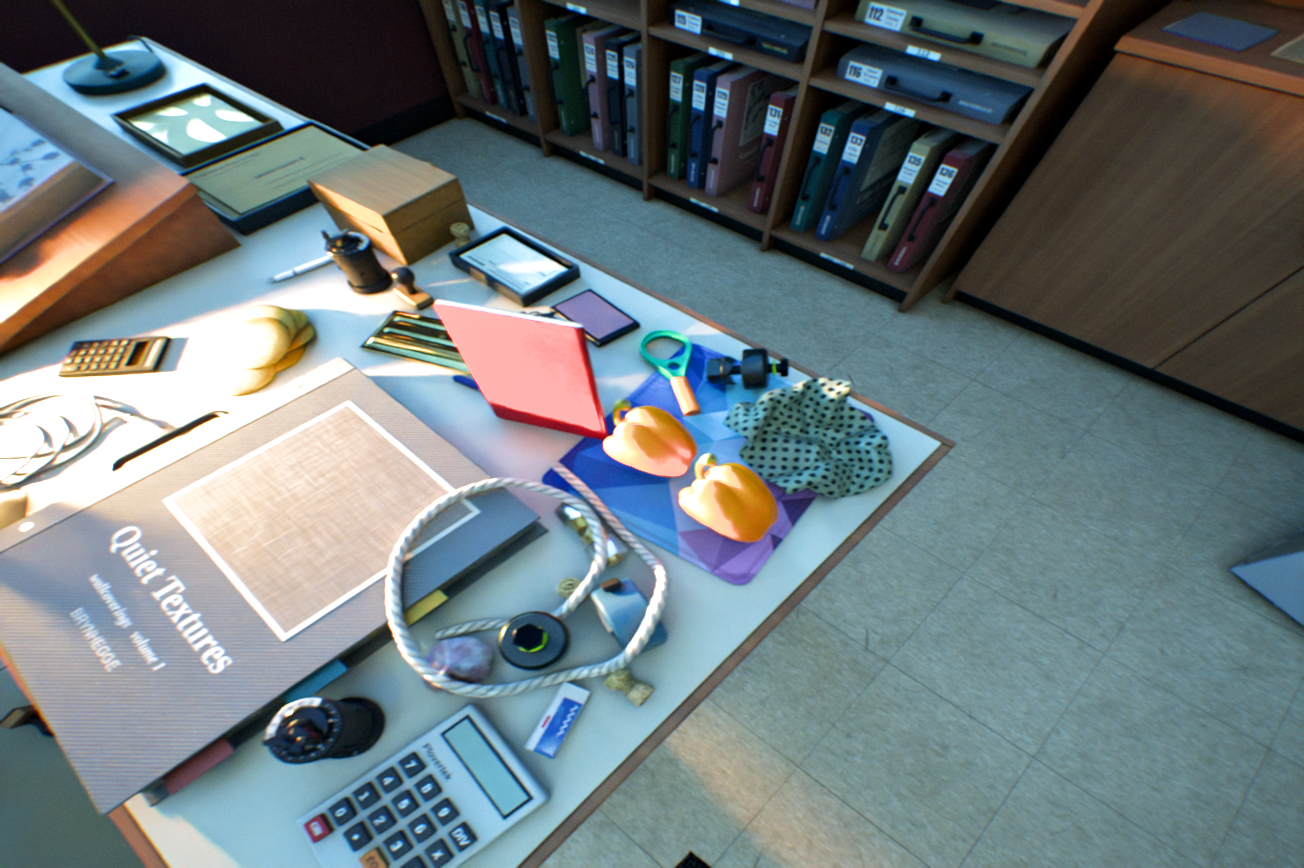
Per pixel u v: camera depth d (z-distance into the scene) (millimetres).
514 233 817
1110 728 1137
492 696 484
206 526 546
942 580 1305
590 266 807
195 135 977
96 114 1056
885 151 1592
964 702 1168
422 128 2351
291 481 571
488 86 2211
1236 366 1381
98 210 742
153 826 459
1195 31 1064
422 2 2003
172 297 789
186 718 457
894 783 1094
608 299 771
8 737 737
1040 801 1074
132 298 789
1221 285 1273
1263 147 1066
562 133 2149
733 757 1123
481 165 2223
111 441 661
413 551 529
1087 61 1182
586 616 542
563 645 469
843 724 1150
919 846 1041
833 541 578
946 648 1225
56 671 478
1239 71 1006
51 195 731
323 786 471
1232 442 1487
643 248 1942
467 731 472
